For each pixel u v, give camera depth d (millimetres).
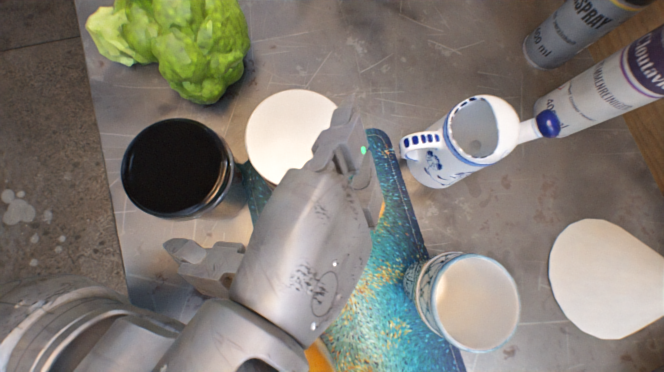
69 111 1222
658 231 391
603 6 319
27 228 1116
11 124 1187
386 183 362
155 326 135
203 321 120
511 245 365
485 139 322
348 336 322
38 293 173
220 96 329
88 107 1233
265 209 148
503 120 258
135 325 133
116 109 348
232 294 134
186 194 228
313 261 135
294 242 131
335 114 202
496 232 366
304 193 144
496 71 415
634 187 401
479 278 283
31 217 1125
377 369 318
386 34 408
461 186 374
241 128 359
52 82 1239
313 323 141
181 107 356
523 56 426
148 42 255
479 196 374
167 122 238
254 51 382
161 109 353
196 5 250
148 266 317
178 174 231
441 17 424
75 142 1199
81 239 1128
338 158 173
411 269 319
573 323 353
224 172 234
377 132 374
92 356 127
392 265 342
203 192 229
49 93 1228
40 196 1143
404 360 323
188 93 300
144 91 356
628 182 401
